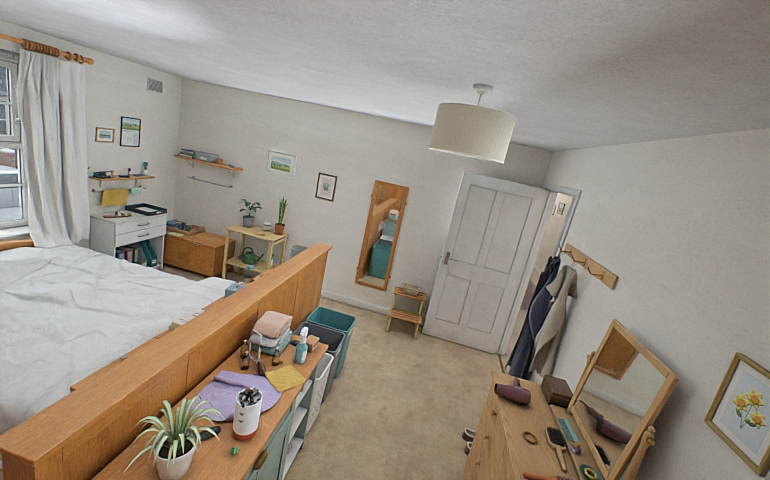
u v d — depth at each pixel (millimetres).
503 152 1408
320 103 3773
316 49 1428
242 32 1407
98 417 1079
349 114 3965
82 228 3412
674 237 1515
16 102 2885
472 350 3945
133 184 3976
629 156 2064
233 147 4333
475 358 3792
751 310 1091
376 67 1522
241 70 2513
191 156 4273
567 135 2314
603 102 1308
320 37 1242
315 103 3901
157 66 3512
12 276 2451
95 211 3611
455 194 3903
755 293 1092
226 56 2056
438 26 909
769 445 934
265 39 1442
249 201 4435
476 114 1322
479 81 1386
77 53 2996
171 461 1115
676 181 1593
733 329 1136
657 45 755
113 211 3782
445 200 3939
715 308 1223
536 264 8159
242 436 1345
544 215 3588
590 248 2267
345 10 935
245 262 4289
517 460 1485
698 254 1359
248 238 4543
